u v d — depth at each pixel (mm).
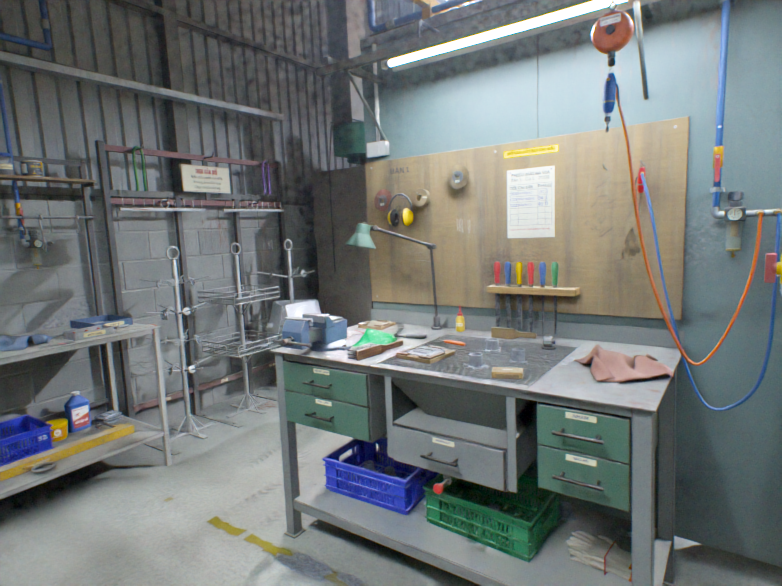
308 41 4964
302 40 4923
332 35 4154
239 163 4125
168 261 3720
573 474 1494
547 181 2147
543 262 2146
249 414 3836
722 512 1951
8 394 2955
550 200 2150
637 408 1358
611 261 2043
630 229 1989
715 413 1920
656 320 1992
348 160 4601
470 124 2332
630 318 2044
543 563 1780
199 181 3826
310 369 2077
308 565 2083
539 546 1824
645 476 1388
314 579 2001
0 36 2812
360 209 4290
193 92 3987
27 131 3075
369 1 2580
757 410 1845
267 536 2294
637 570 1434
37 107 3124
